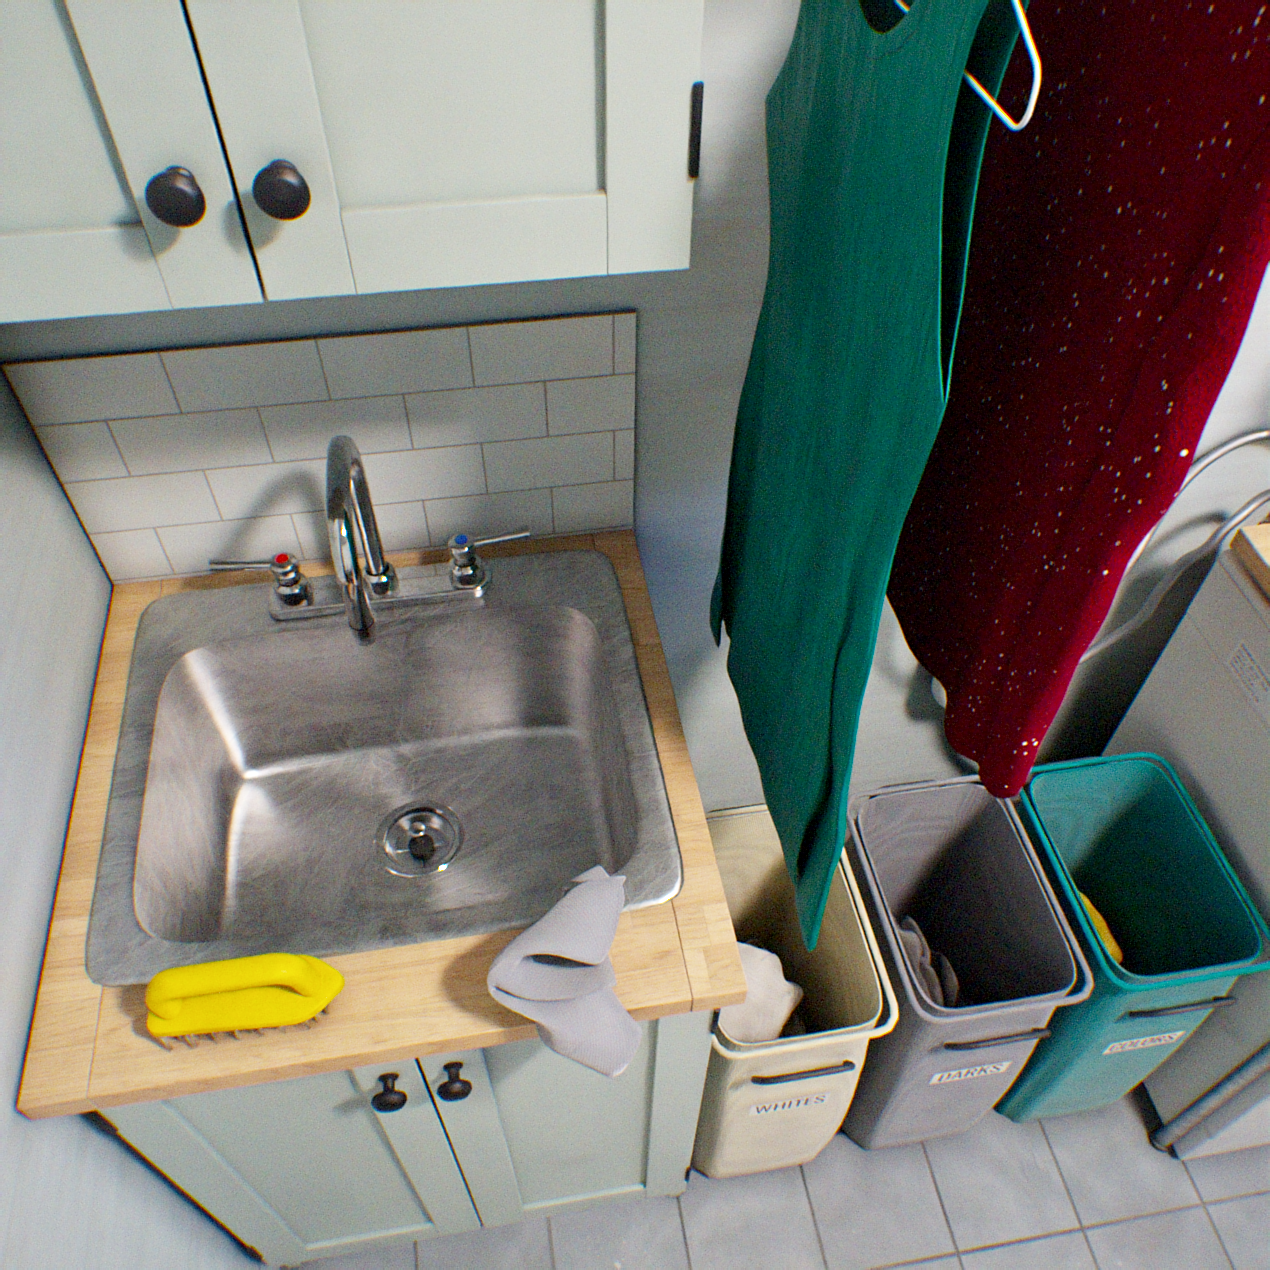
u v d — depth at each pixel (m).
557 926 0.919
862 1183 1.727
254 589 1.295
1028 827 1.560
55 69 0.630
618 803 1.244
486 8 0.644
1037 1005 1.342
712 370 1.224
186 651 1.233
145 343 1.082
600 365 1.183
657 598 1.499
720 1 0.933
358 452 1.114
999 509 0.919
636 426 1.266
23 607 1.055
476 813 1.380
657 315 1.158
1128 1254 1.667
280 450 1.196
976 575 0.983
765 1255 1.658
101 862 1.056
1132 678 1.863
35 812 1.026
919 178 0.649
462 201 0.727
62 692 1.123
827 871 1.061
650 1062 1.195
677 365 1.211
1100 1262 1.659
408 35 0.648
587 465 1.287
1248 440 1.440
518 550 1.350
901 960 1.377
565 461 1.276
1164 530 1.576
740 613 1.260
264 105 0.656
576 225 0.749
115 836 1.076
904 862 1.726
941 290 0.683
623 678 1.217
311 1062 0.942
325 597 1.267
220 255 0.722
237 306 1.069
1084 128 0.711
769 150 0.951
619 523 1.367
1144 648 1.799
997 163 0.833
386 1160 1.295
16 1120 0.917
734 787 1.910
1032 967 1.509
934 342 0.665
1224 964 1.383
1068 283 0.757
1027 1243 1.675
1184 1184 1.733
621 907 0.983
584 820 1.372
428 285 0.764
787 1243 1.670
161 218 0.666
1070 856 1.801
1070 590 0.795
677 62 0.678
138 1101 0.941
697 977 0.994
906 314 0.698
